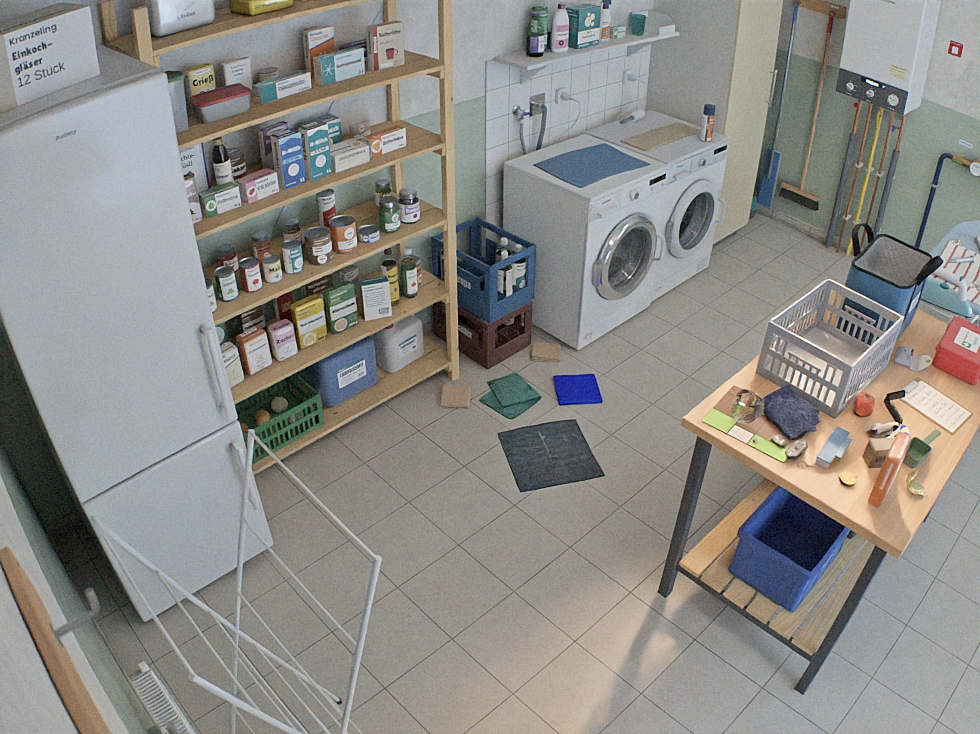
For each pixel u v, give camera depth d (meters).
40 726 0.439
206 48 2.466
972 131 3.791
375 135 2.857
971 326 2.467
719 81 3.982
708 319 4.149
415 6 3.006
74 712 0.596
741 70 3.949
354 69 2.678
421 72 2.735
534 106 3.771
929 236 4.295
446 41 2.739
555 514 3.059
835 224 4.711
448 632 2.617
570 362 3.839
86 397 2.006
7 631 0.538
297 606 2.684
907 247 2.571
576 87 3.931
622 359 3.861
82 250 1.811
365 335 3.168
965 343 2.382
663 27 3.872
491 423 3.483
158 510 2.373
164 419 2.244
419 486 3.174
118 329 1.995
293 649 2.537
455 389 3.635
